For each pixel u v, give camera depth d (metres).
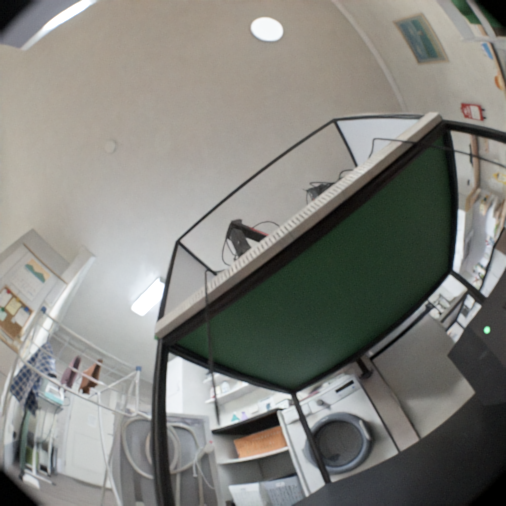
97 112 1.202
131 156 1.514
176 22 0.928
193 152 1.647
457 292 2.372
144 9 0.722
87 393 0.564
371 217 0.548
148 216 1.828
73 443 1.074
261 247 0.511
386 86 1.568
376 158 0.456
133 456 0.549
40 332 0.872
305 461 0.785
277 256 0.524
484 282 1.492
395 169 0.449
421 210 0.589
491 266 1.273
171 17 0.877
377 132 0.833
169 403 1.910
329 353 0.907
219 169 1.778
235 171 1.820
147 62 1.102
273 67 1.371
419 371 0.825
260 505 0.658
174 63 1.180
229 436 1.430
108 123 1.295
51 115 1.005
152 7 0.735
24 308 0.786
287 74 1.426
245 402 1.987
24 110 0.790
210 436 0.898
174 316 0.549
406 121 0.601
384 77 1.504
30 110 0.837
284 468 1.154
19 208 1.279
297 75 1.442
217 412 0.227
